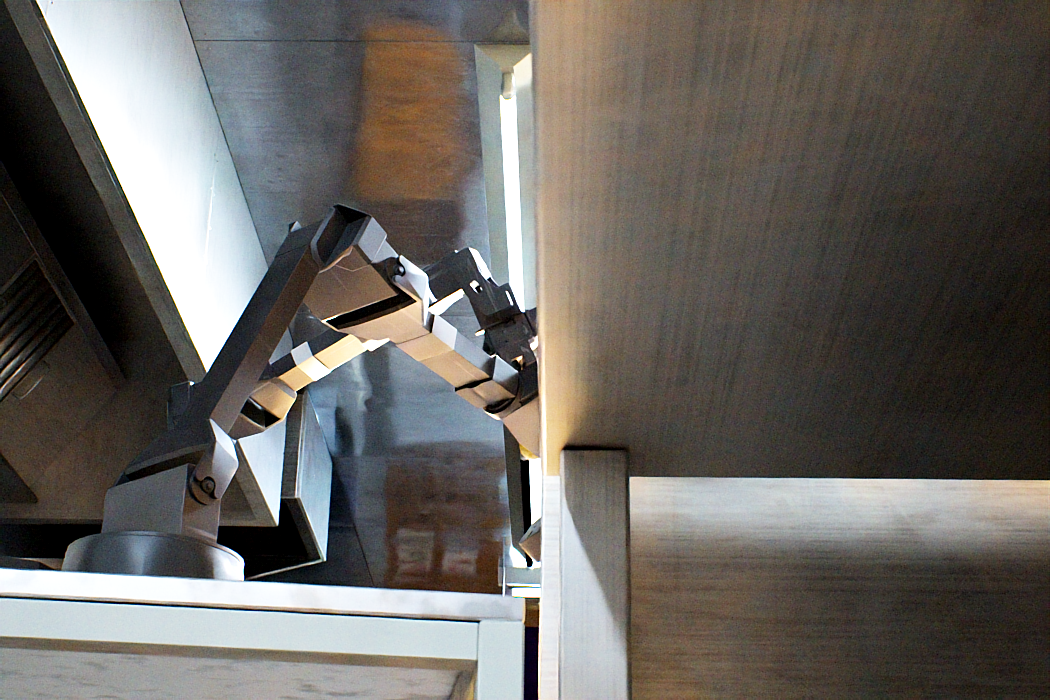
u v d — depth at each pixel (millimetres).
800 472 975
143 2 3151
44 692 1181
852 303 776
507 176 3867
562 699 887
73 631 962
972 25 582
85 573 976
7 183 3831
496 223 4218
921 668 980
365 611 988
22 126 3878
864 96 622
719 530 1017
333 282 1451
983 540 1011
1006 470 966
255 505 4539
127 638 965
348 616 988
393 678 1128
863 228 712
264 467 4473
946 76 610
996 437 921
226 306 3951
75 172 4061
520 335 1814
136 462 1276
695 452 949
